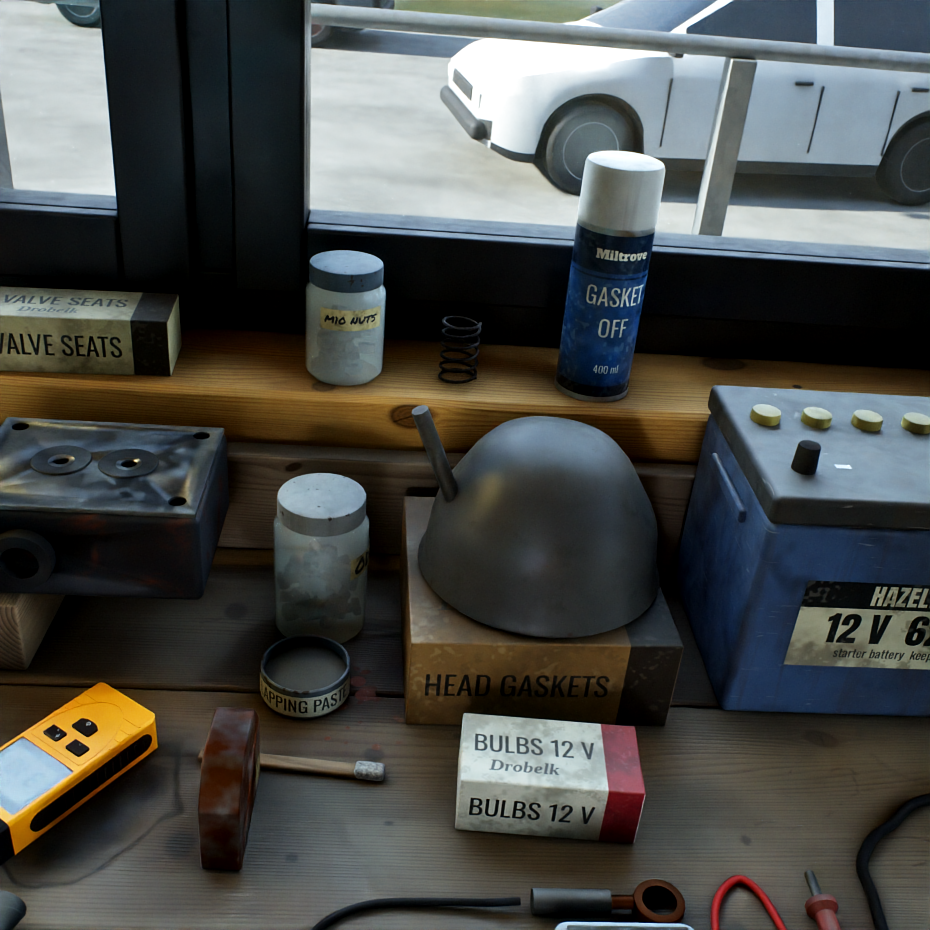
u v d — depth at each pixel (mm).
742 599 743
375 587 881
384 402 883
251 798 654
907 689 775
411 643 707
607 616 726
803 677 765
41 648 782
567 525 702
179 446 789
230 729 624
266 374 902
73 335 857
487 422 895
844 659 757
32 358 864
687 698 792
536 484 705
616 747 678
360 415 887
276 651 771
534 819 659
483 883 633
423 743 729
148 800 667
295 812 668
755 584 723
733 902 635
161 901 604
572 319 884
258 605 847
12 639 744
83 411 875
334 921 600
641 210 826
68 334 856
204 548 743
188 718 732
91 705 696
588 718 753
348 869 634
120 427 807
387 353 961
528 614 714
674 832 678
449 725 747
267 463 870
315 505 760
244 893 613
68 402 870
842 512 690
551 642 718
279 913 604
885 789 726
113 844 636
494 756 662
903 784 732
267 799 675
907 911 640
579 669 729
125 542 719
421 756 718
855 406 817
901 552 711
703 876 650
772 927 622
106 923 589
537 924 611
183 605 840
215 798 601
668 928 574
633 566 726
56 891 604
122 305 880
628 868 651
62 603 830
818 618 737
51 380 863
